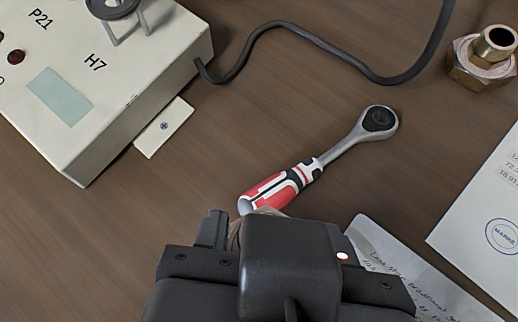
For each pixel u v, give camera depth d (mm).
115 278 337
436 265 321
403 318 149
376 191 350
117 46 375
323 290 135
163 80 370
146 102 369
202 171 371
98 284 336
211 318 141
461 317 304
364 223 338
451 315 305
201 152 379
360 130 356
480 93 381
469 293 311
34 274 344
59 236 356
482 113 372
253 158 372
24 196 375
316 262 139
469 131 366
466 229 329
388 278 172
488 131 365
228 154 376
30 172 385
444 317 305
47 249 352
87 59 371
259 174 365
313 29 429
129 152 385
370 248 330
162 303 146
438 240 328
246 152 375
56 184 378
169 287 155
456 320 303
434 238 328
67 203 369
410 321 148
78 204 367
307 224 164
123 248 347
